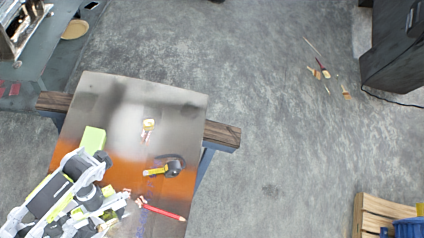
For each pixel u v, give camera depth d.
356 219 1.655
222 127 1.153
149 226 1.044
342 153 1.818
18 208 0.596
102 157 0.743
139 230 1.041
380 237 1.535
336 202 1.731
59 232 0.777
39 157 1.764
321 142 1.828
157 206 1.060
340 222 1.699
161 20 2.026
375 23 2.000
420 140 1.872
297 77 1.952
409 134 1.885
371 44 2.108
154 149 1.104
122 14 2.038
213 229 1.686
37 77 1.197
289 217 1.705
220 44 1.983
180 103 1.147
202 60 1.937
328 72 2.000
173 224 1.047
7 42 1.032
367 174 1.788
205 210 1.709
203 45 1.973
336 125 1.871
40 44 1.243
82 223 0.819
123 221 1.047
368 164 1.808
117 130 1.118
